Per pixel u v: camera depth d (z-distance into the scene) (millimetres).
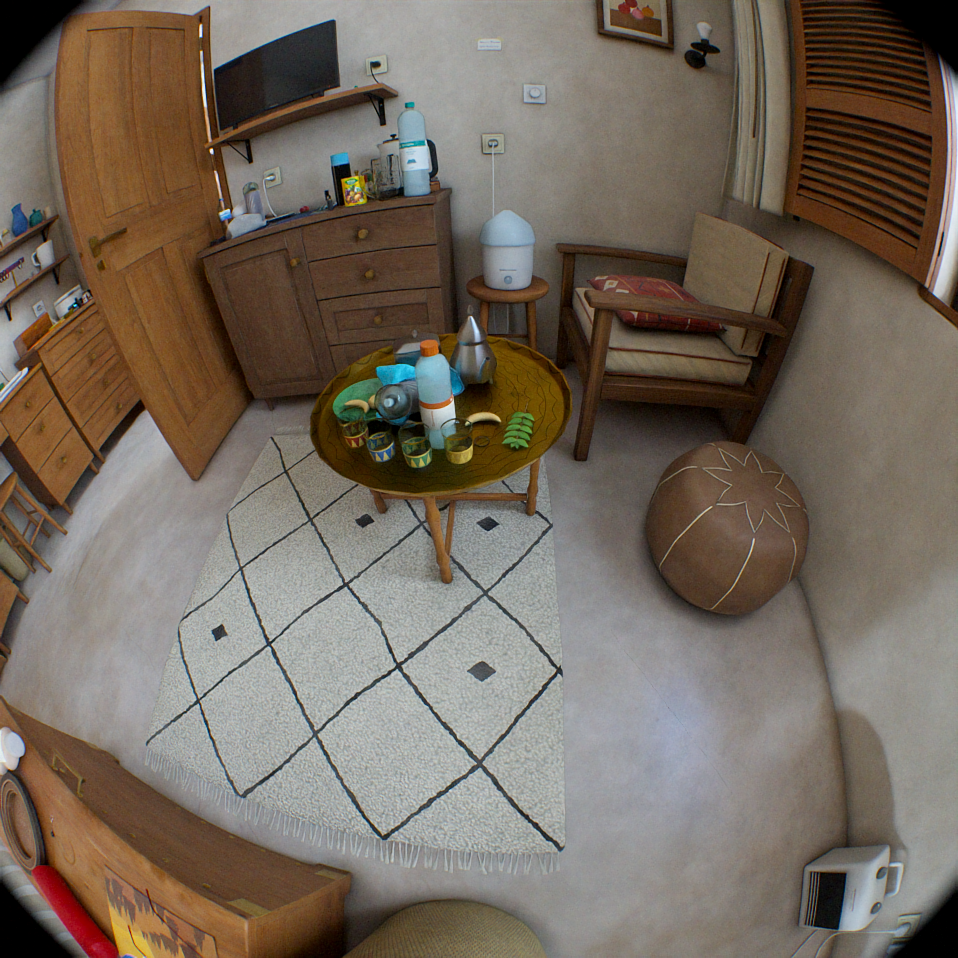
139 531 1119
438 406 649
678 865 448
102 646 769
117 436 1619
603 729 711
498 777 646
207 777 575
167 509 1198
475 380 836
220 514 1175
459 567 1016
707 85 700
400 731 719
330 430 795
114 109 328
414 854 525
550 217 1266
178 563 1026
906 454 484
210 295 1237
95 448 1349
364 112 927
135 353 885
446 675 815
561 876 479
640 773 626
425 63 782
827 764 502
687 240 1250
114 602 893
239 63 569
